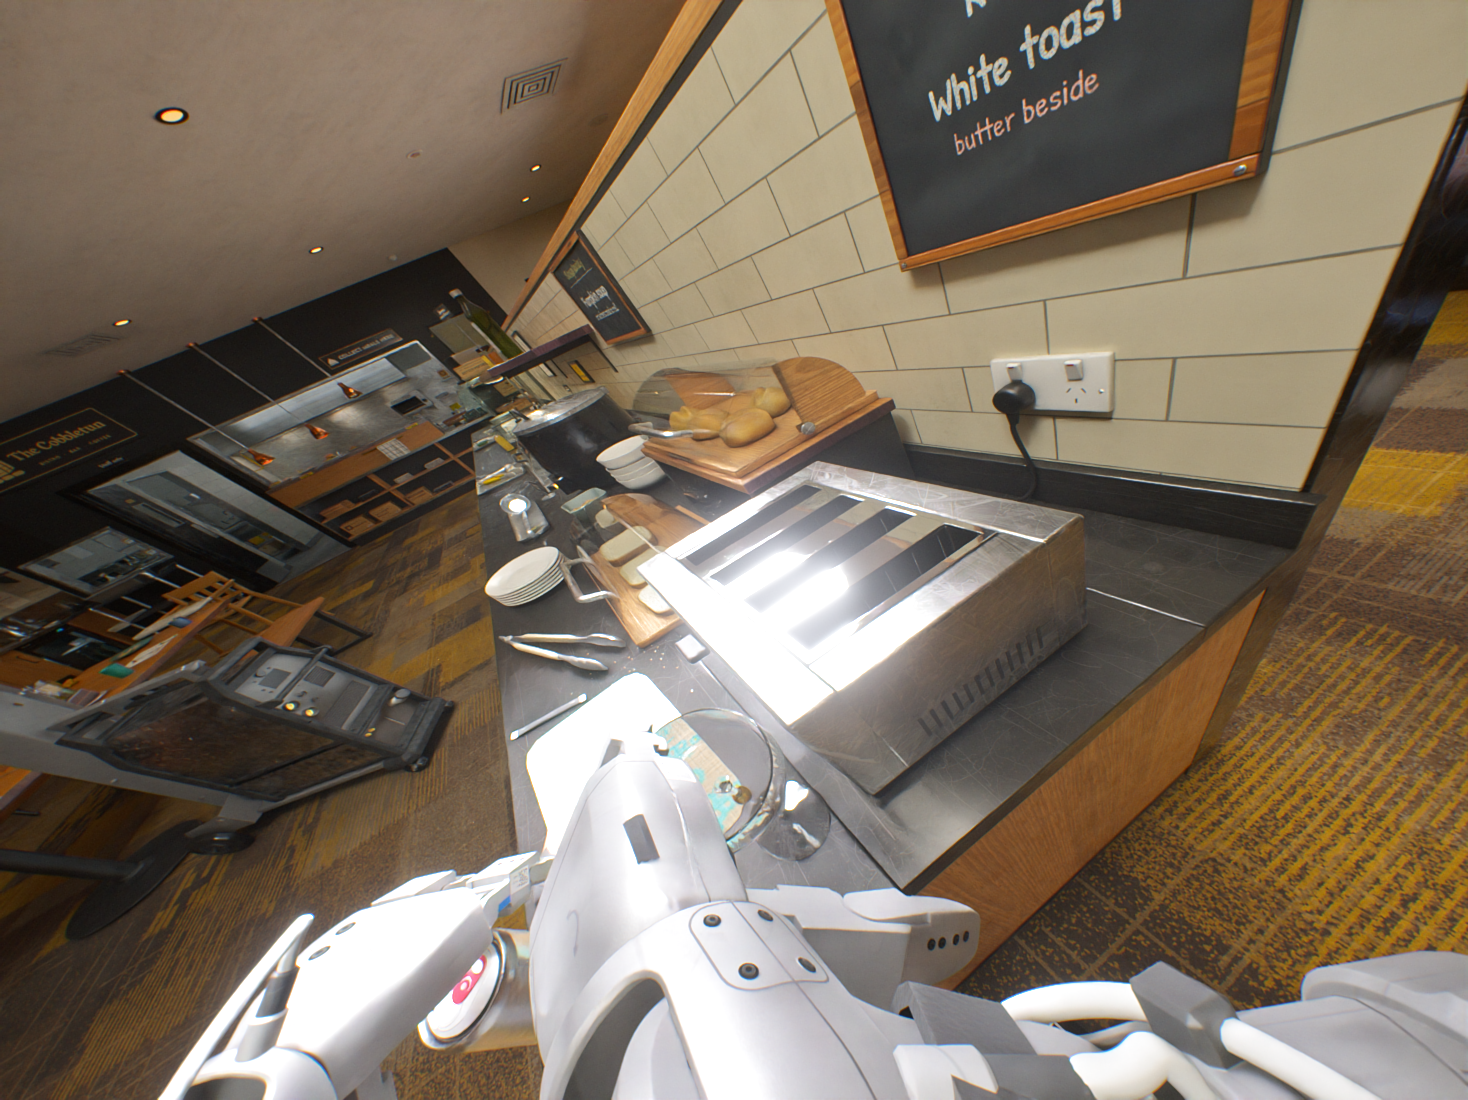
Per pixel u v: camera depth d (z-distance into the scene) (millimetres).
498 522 1510
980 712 398
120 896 1901
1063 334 423
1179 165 283
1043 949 813
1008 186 355
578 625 776
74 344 3818
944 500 386
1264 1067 69
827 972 93
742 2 399
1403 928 692
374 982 197
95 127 1904
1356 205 255
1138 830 895
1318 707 944
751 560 444
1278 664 1034
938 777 368
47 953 1818
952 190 386
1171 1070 72
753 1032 74
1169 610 409
